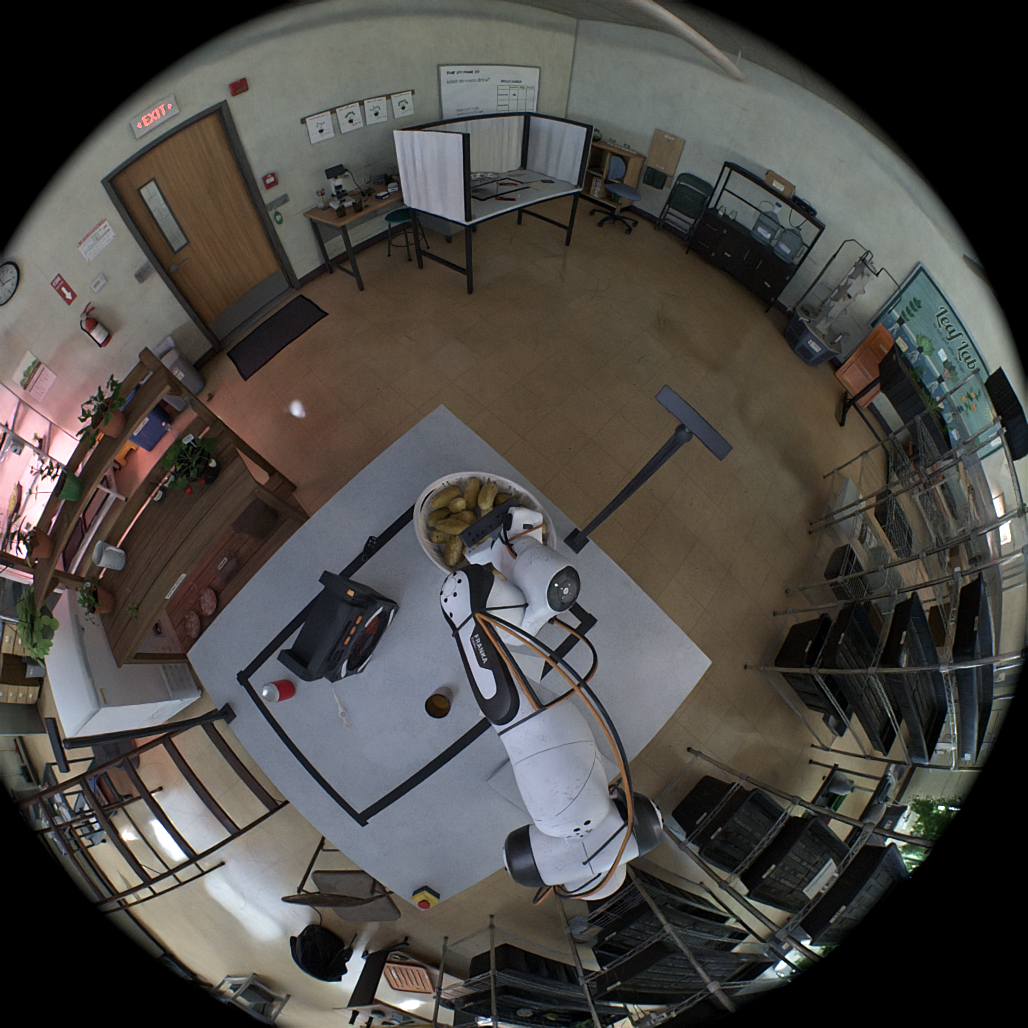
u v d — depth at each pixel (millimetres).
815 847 506
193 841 1143
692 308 2580
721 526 1950
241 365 2317
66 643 719
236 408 2186
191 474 951
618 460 2066
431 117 1754
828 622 1301
